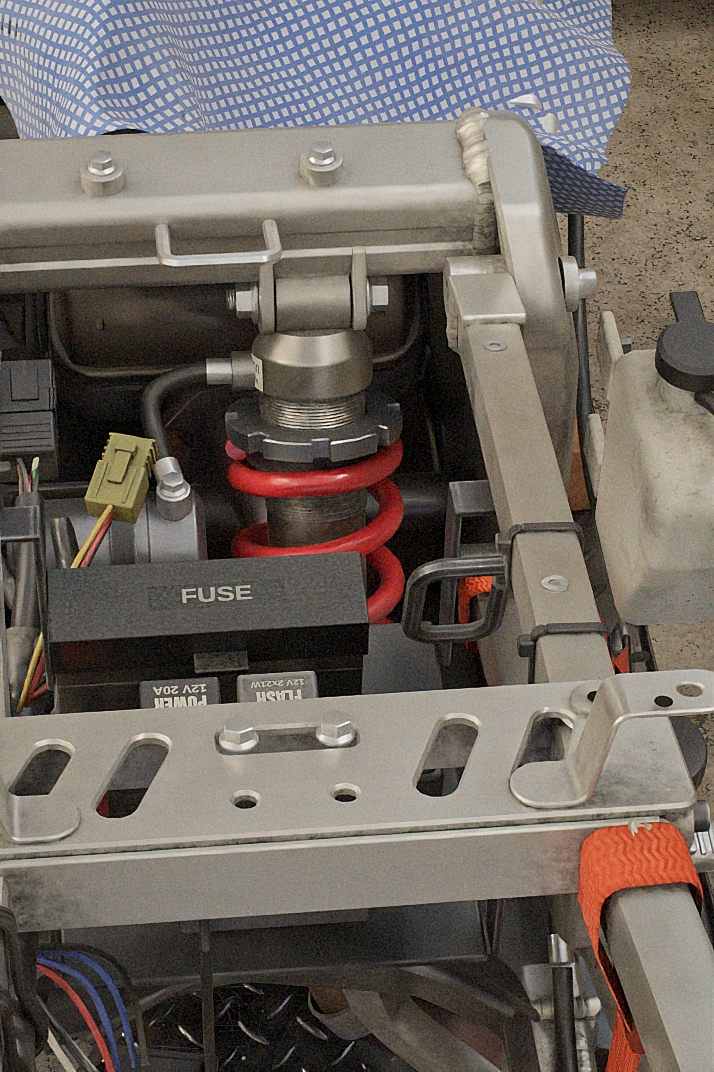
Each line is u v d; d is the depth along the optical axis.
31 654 0.976
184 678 0.913
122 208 1.015
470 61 1.229
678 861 0.674
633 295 2.574
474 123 1.042
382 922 0.865
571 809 0.691
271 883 0.687
